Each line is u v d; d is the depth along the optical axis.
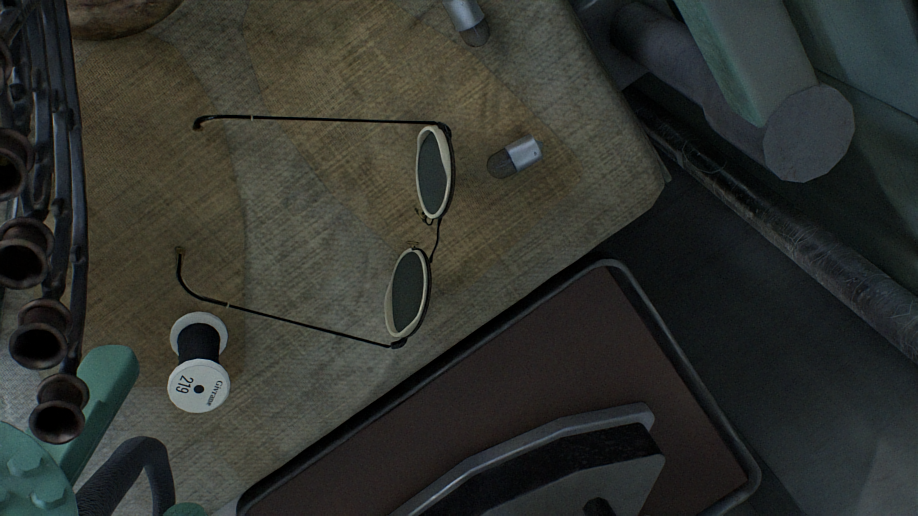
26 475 0.089
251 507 0.633
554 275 0.619
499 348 0.624
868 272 0.554
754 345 1.015
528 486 0.621
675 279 1.160
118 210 0.508
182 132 0.498
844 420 0.889
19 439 0.092
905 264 0.746
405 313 0.543
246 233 0.531
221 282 0.539
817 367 0.949
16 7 0.275
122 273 0.523
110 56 0.474
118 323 0.535
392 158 0.530
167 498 0.521
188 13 0.475
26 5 0.286
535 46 0.522
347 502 0.649
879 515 0.804
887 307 0.528
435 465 0.653
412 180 0.539
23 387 0.539
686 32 0.524
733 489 0.733
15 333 0.253
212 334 0.535
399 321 0.547
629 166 0.567
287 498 0.637
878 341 0.931
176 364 0.554
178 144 0.500
